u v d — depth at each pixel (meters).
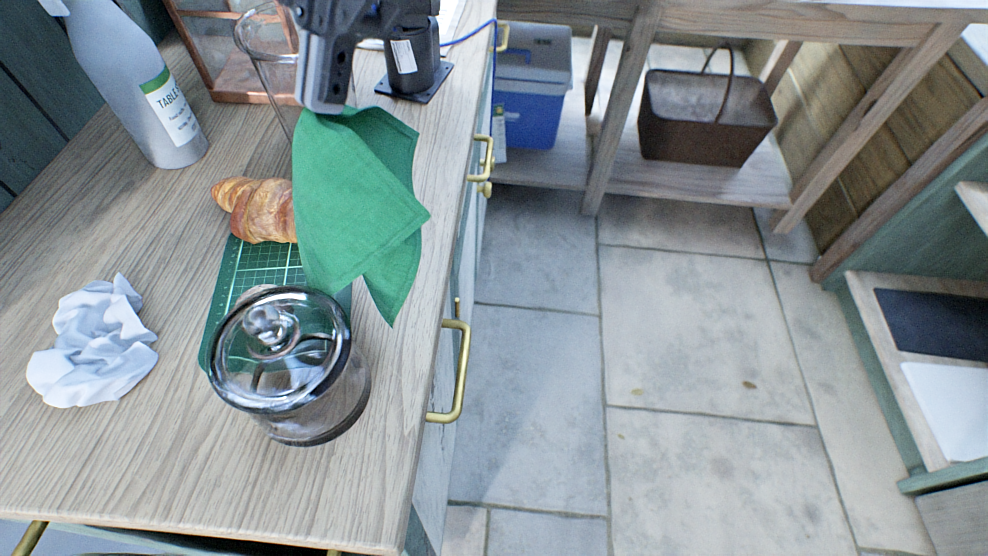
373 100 0.650
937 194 1.249
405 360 0.434
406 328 0.452
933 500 1.154
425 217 0.314
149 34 0.693
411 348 0.441
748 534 1.185
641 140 1.748
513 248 1.679
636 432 1.323
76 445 0.382
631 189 1.657
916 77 1.254
